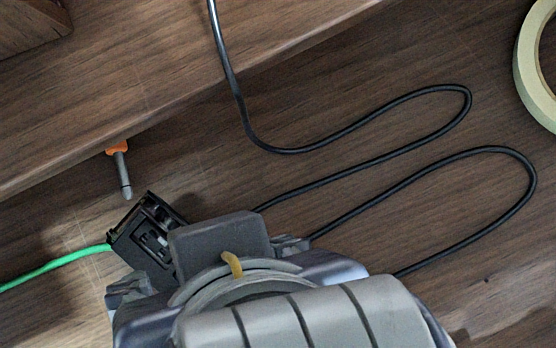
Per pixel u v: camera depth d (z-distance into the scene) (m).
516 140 0.635
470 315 0.622
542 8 0.621
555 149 0.632
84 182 0.651
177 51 0.508
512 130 0.636
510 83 0.640
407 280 0.627
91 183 0.651
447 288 0.625
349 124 0.644
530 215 0.628
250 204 0.641
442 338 0.239
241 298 0.309
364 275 0.345
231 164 0.646
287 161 0.644
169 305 0.341
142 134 0.653
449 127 0.635
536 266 0.623
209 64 0.506
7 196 0.520
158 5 0.513
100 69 0.510
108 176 0.651
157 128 0.653
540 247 0.624
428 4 0.652
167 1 0.513
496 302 0.622
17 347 0.639
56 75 0.511
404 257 0.630
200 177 0.646
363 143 0.642
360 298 0.244
